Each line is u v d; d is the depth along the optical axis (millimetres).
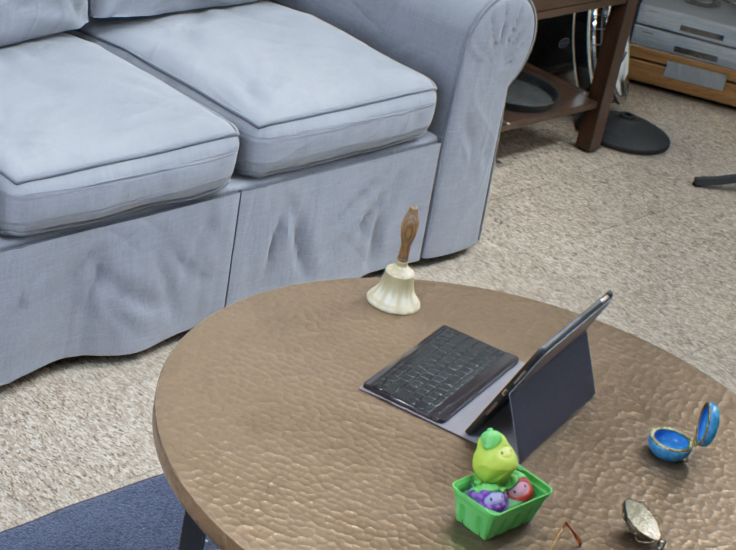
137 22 3584
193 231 3251
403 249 2620
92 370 3233
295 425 2322
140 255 3180
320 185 3438
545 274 3825
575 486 2272
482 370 2497
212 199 3263
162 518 2842
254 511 2137
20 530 2766
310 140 3340
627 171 4408
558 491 2257
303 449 2273
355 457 2271
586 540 2166
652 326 3670
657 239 4064
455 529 2154
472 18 3544
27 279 3028
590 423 2419
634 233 4077
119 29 3567
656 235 4084
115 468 2963
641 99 4890
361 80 3471
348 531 2123
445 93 3613
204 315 3366
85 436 3037
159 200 3143
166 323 3295
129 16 3545
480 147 3713
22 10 3289
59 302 3111
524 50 3671
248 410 2340
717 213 4246
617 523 2207
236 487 2177
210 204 3255
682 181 4398
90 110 3159
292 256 3466
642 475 2315
